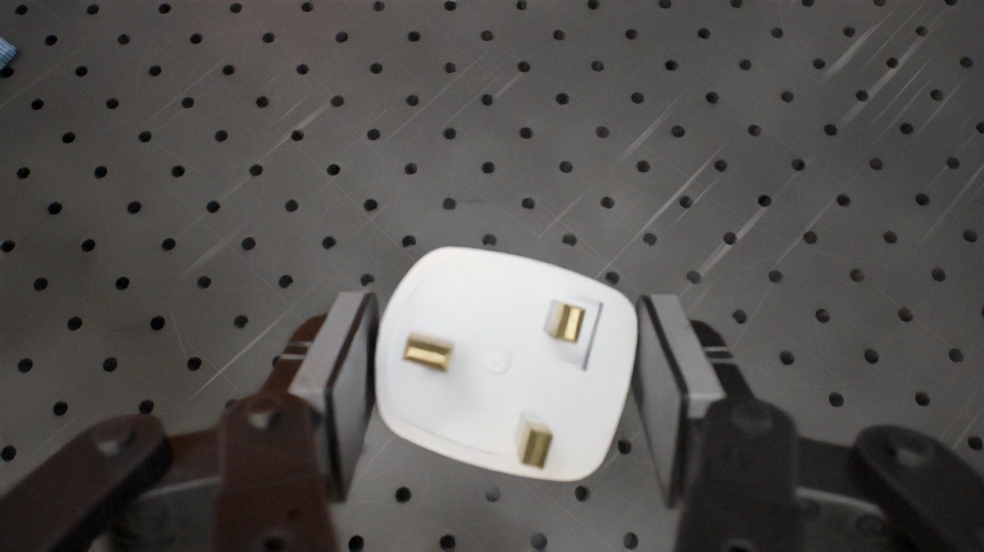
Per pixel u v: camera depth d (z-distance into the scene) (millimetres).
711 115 325
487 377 133
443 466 277
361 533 270
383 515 272
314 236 307
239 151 320
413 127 323
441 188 314
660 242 306
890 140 321
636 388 137
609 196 312
